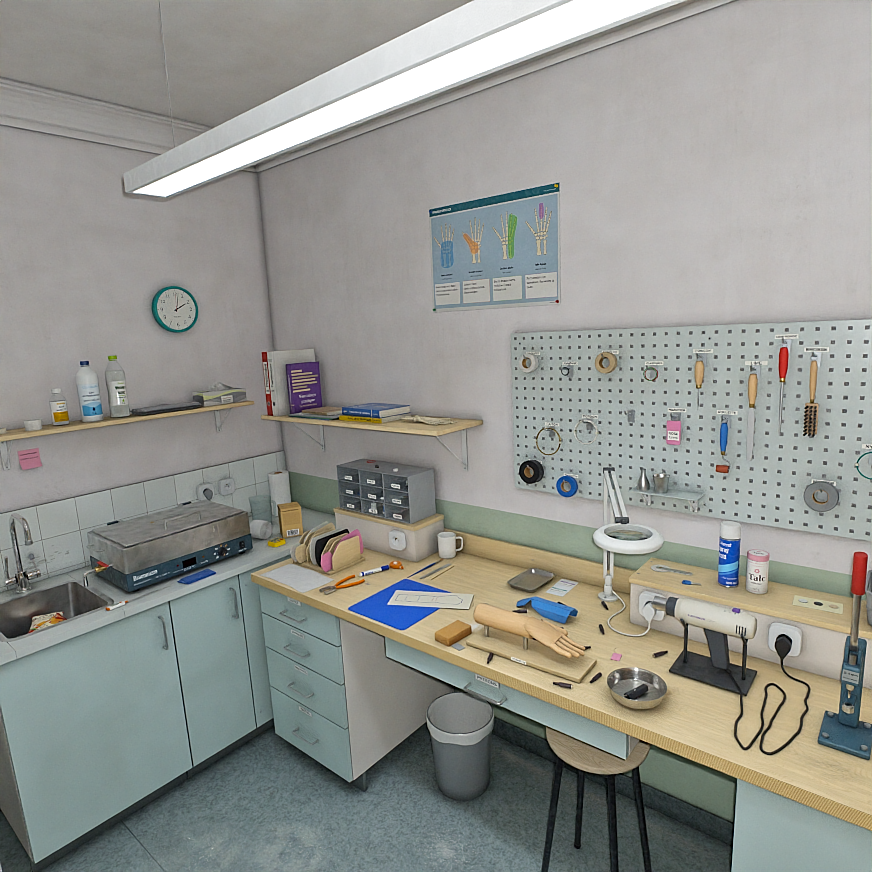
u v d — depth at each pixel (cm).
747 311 174.6
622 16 80.1
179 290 282.1
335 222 280.5
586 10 78.2
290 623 238.8
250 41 199.7
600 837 210.4
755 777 126.1
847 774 123.2
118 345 265.0
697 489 190.5
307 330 306.9
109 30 186.9
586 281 205.4
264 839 216.6
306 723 243.9
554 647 166.2
